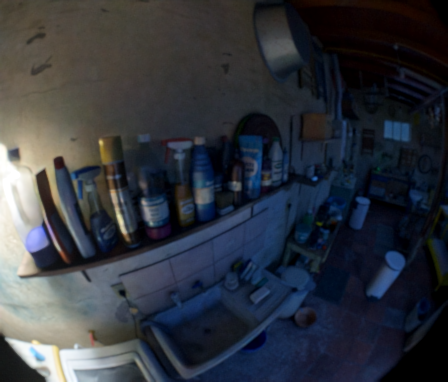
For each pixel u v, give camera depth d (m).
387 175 2.477
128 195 0.391
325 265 1.696
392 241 1.518
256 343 0.846
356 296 1.007
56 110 0.339
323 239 1.359
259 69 0.859
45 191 0.256
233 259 0.990
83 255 0.316
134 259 0.583
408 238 1.177
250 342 0.868
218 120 0.739
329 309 1.018
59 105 0.342
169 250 0.687
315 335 0.774
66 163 0.391
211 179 0.531
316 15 1.021
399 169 2.442
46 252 0.241
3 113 0.192
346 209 2.290
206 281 0.871
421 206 0.944
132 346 0.367
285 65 0.854
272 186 0.835
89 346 0.367
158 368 0.292
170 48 0.533
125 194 0.379
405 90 1.298
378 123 2.825
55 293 0.329
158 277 0.655
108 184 0.354
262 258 1.286
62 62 0.307
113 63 0.423
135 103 0.507
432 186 1.393
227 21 0.660
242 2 0.690
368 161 3.260
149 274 0.623
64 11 0.225
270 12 0.696
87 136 0.425
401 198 2.197
